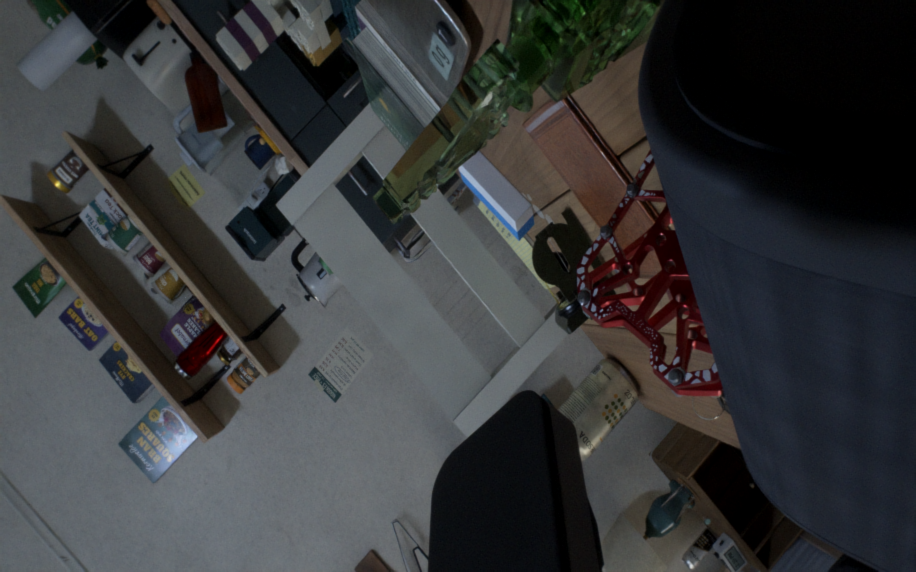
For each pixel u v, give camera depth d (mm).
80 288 2088
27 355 2259
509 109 521
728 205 102
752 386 147
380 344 2391
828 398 126
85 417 2274
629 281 326
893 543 160
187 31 1839
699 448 2192
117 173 2276
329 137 1889
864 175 87
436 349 908
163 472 2208
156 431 2203
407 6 494
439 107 603
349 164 886
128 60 1959
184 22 1839
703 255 122
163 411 2206
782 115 98
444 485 87
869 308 98
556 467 73
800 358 121
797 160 94
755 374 140
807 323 111
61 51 1928
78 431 2270
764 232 100
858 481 146
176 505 2298
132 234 2139
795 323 113
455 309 2424
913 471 127
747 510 2447
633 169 406
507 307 902
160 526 2291
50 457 2258
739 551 2184
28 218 2124
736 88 105
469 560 75
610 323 330
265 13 758
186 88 2088
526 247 792
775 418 150
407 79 619
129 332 2178
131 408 2291
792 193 92
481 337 2432
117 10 1898
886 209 84
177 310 2318
